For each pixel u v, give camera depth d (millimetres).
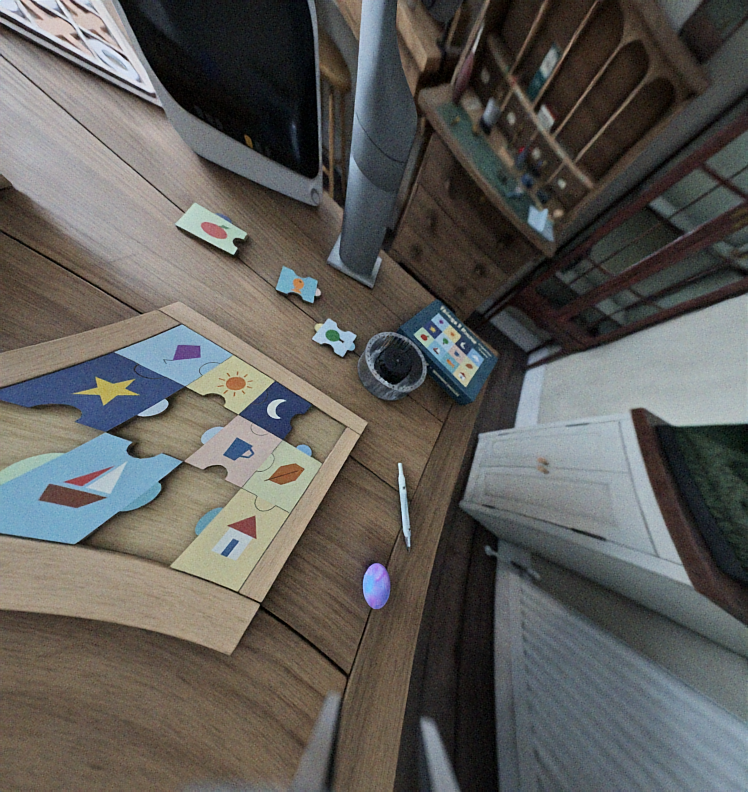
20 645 189
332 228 495
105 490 209
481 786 860
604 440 852
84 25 397
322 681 228
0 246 265
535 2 1224
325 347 366
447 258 1545
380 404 367
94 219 305
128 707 193
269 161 427
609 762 696
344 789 220
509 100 1239
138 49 349
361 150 318
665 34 1044
